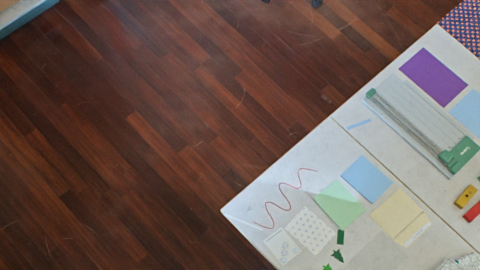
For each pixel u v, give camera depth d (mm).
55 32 2303
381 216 1174
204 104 2220
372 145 1236
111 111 2189
